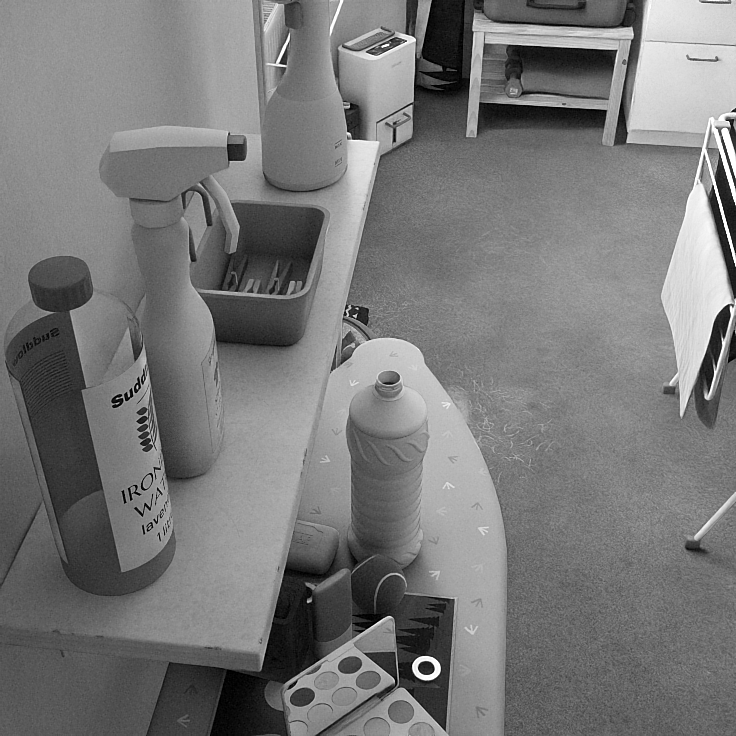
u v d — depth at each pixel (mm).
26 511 762
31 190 726
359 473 1096
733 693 2047
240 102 1333
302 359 918
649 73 3592
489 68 3990
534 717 2003
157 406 756
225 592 721
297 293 889
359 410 1057
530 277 3147
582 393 2736
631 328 2955
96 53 826
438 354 2858
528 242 3296
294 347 931
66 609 709
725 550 2327
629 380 2779
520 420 2654
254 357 920
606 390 2746
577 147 3788
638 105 3670
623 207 3466
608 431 2625
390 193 3525
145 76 950
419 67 3979
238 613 708
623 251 3260
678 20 3467
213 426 795
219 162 667
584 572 2276
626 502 2438
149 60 958
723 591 2239
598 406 2697
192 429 773
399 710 1039
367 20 3719
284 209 1003
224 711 1042
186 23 1066
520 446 2580
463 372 2799
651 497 2451
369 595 1097
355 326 2745
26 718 794
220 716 1038
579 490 2466
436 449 1335
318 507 1256
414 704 1043
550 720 1998
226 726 1029
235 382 894
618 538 2352
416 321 2973
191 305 744
